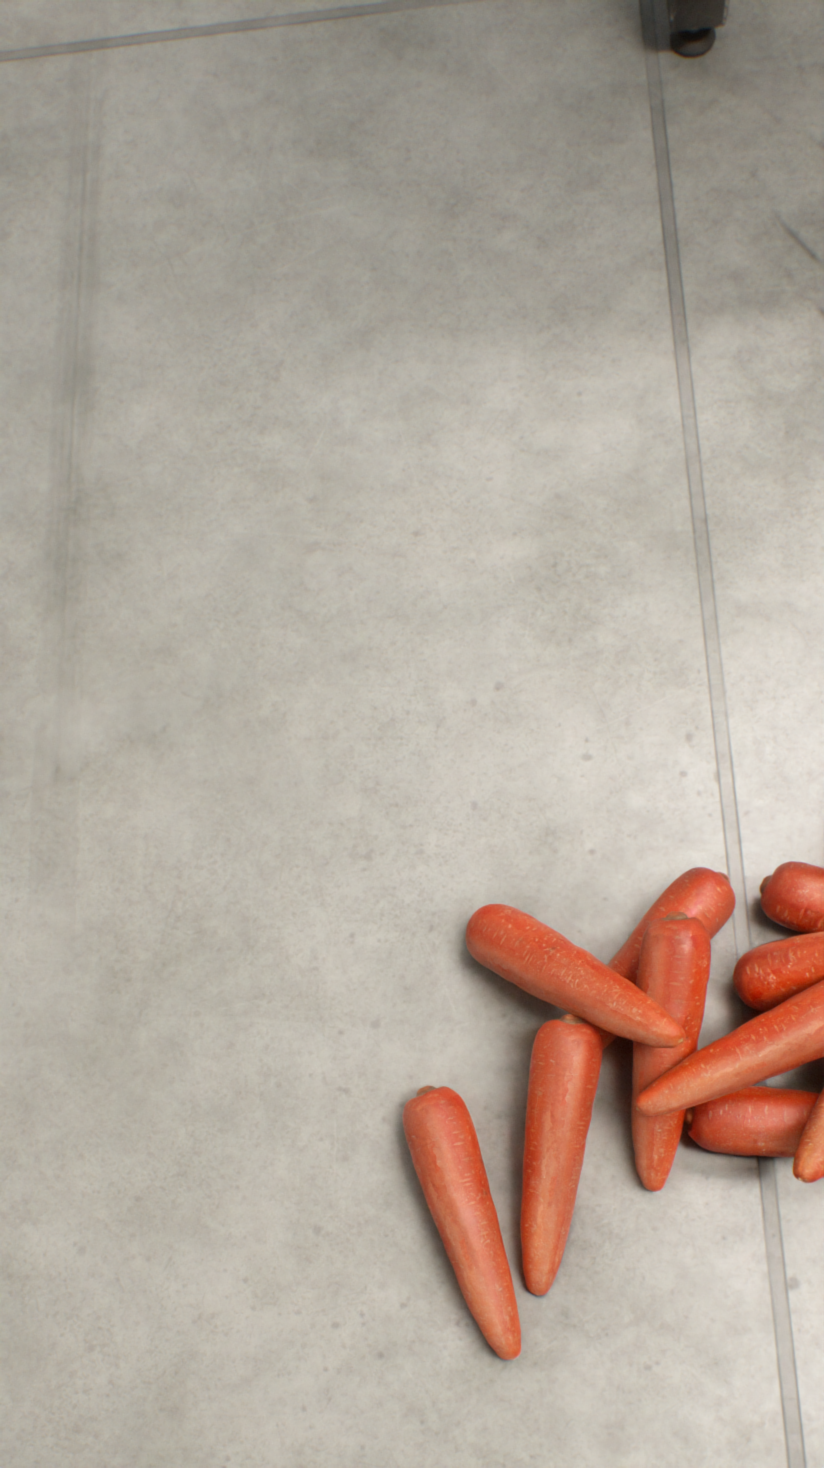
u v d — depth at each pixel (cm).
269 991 79.6
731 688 81.3
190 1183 77.3
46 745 85.0
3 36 99.4
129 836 82.9
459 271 90.5
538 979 72.7
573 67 93.6
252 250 92.5
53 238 94.5
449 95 94.1
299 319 90.8
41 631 87.0
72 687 85.8
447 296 90.1
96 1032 80.0
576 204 90.8
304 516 87.1
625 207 90.4
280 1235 76.0
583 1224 74.5
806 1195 73.7
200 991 80.0
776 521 83.7
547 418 87.1
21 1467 74.4
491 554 85.1
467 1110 74.0
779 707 80.7
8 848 83.5
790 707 80.6
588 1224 74.5
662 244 89.4
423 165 92.8
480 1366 73.3
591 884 79.2
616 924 78.5
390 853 80.9
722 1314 72.7
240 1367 74.5
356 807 81.9
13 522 89.2
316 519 87.0
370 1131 77.0
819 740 80.0
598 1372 72.6
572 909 79.0
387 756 82.5
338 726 83.3
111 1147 78.3
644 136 91.6
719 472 84.9
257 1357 74.5
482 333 89.1
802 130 90.5
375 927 79.9
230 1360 74.7
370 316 90.3
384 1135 76.8
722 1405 71.5
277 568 86.4
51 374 91.7
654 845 79.4
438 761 82.1
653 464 85.5
